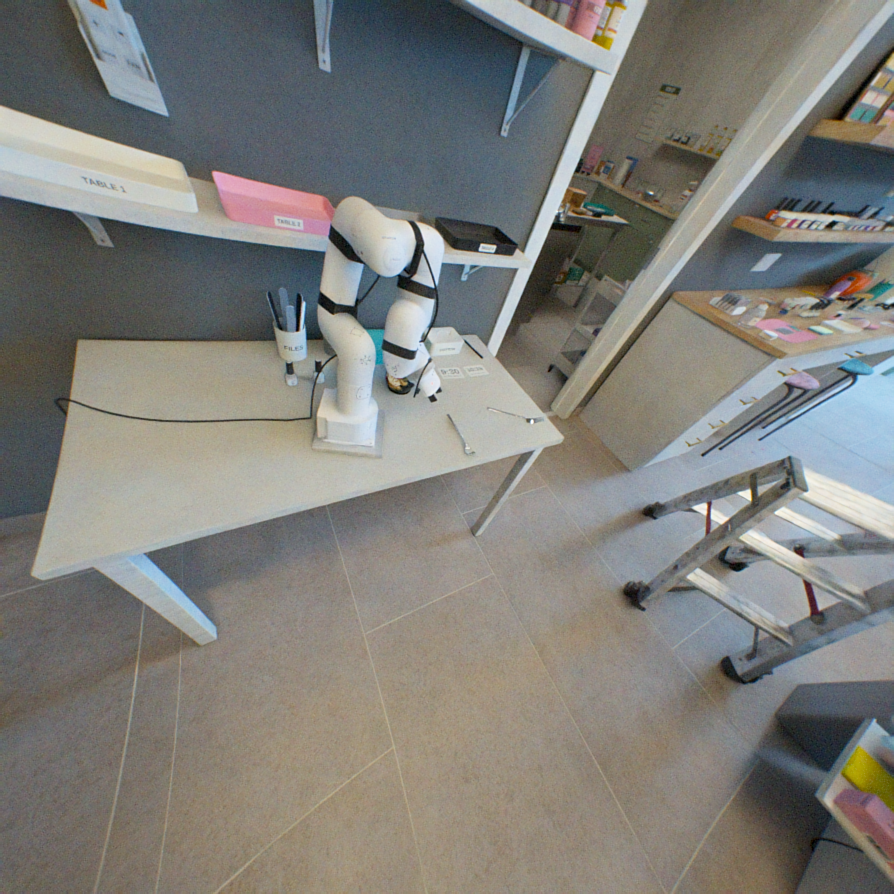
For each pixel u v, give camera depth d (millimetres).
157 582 760
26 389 936
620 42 935
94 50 638
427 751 1101
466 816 1043
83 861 891
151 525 631
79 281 816
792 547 1620
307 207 833
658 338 1985
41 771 952
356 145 829
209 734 1022
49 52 633
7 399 940
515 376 2717
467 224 1038
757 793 1294
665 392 2003
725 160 1514
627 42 943
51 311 839
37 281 797
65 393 972
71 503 629
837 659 1729
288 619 1232
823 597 1960
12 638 1083
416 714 1149
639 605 1554
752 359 1667
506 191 1062
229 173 777
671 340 1930
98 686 1045
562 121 1000
